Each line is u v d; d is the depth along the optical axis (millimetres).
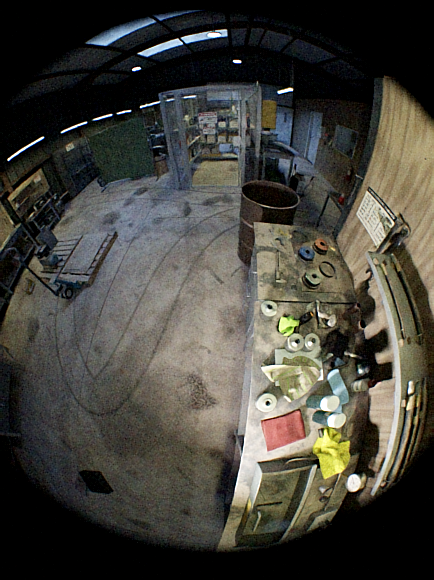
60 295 1871
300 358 669
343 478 195
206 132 2234
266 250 1038
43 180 2703
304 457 357
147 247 2399
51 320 1796
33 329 1700
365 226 709
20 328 1691
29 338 1607
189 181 3146
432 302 249
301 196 3055
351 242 876
